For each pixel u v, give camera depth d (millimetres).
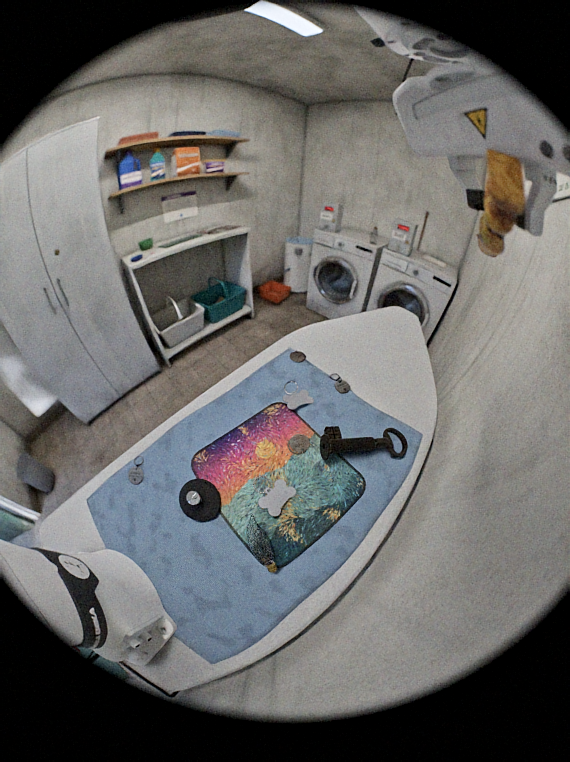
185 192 1127
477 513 105
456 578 63
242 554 180
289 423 318
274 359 416
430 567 101
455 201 1039
